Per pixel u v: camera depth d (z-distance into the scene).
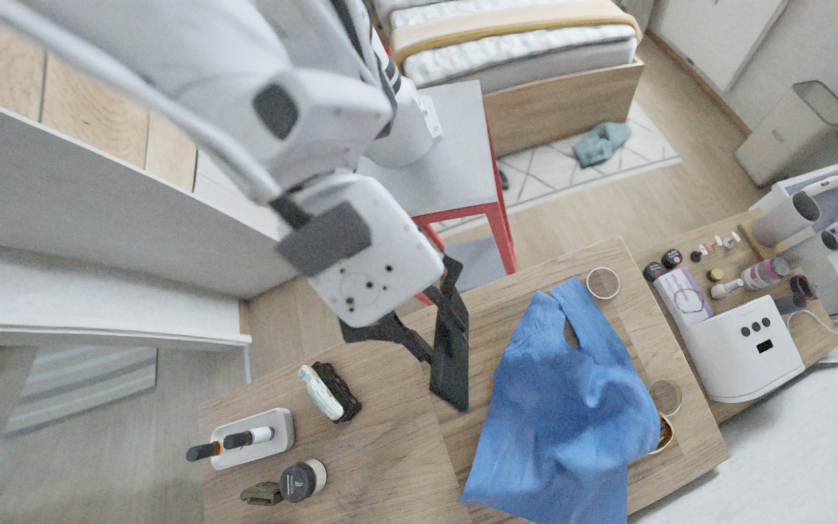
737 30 1.264
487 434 0.316
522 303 0.383
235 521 0.297
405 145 0.393
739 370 0.377
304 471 0.288
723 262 0.517
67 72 0.613
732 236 0.534
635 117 1.627
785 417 0.379
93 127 0.597
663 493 0.319
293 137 0.106
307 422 0.337
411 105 0.357
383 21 1.138
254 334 1.227
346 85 0.109
